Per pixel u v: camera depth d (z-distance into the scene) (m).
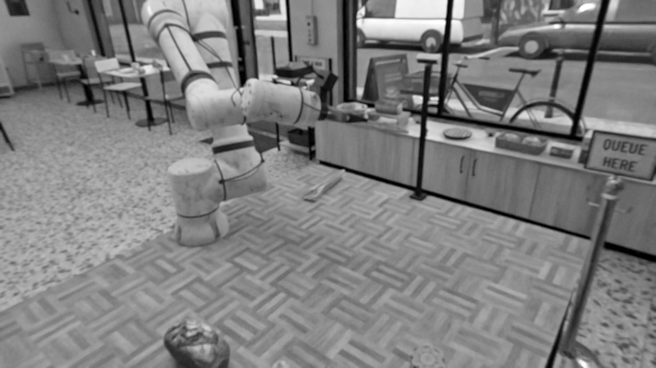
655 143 1.478
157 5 1.378
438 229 1.554
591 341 2.090
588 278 1.766
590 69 2.986
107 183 4.041
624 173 1.567
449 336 1.071
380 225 1.591
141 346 1.069
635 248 2.665
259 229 1.587
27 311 1.205
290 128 5.142
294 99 1.060
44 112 6.697
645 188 2.522
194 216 1.463
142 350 1.057
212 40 1.469
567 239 1.473
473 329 1.092
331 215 1.674
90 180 4.120
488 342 1.051
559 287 1.238
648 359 1.987
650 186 2.493
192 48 1.257
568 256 1.379
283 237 1.530
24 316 1.187
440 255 1.400
